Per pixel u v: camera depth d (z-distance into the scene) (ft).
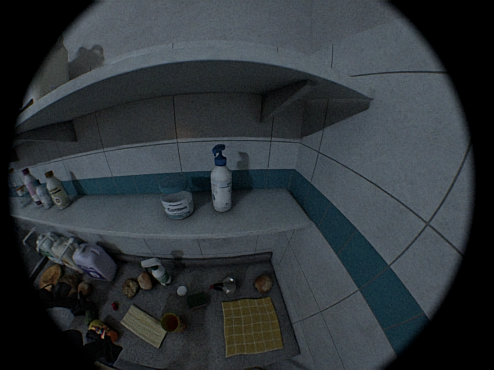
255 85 0.747
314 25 0.763
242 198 1.471
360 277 0.617
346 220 0.824
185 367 0.792
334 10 0.488
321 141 1.076
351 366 0.345
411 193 0.376
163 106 1.055
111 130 1.031
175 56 0.320
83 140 0.976
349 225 0.791
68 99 0.297
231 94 1.110
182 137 1.235
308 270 1.250
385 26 0.244
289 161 1.542
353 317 0.557
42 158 0.837
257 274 2.207
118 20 0.503
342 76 0.409
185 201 1.085
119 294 1.449
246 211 1.284
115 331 0.876
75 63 0.555
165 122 1.132
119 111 0.967
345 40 0.535
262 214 1.251
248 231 1.066
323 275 1.001
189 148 1.302
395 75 0.337
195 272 2.166
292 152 1.490
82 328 0.671
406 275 0.326
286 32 0.854
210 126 1.230
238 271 2.256
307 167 1.331
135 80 0.414
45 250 1.054
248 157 1.447
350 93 0.508
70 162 1.031
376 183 0.587
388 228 0.492
